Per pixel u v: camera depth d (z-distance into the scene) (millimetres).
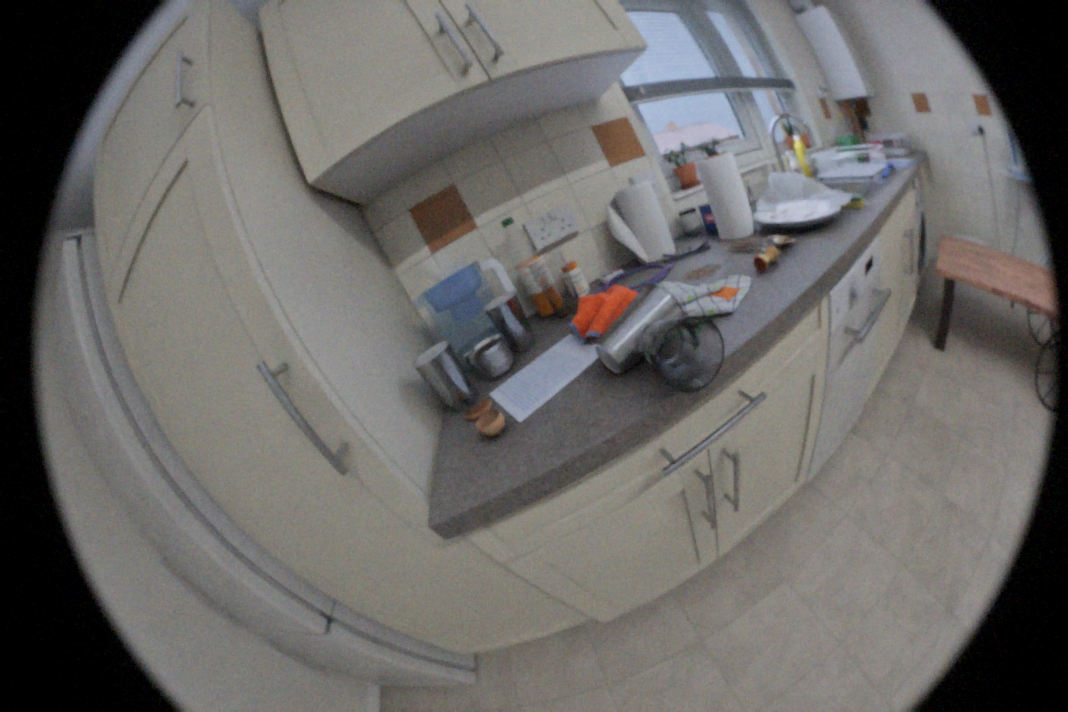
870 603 240
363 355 417
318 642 346
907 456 464
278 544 346
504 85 435
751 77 775
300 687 280
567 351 548
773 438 492
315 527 351
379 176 555
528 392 484
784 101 917
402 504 360
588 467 321
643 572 542
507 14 340
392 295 673
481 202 750
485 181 733
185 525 185
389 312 607
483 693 547
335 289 409
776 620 428
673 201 866
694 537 531
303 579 400
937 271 453
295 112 308
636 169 807
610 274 800
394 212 701
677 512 476
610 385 394
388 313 599
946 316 460
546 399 440
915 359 656
